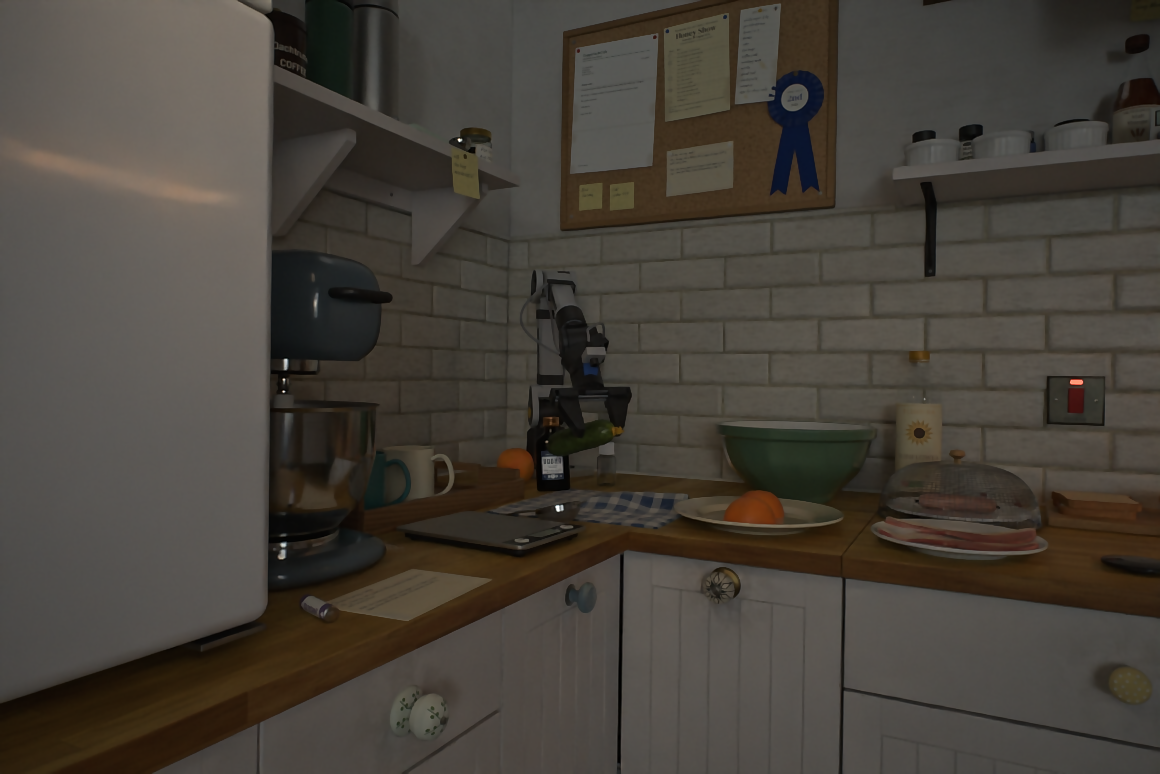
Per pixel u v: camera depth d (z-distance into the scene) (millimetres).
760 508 1086
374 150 1261
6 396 434
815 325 1555
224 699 507
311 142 1180
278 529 782
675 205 1688
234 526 568
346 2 1187
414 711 671
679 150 1683
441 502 1154
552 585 934
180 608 530
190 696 511
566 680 971
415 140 1212
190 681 536
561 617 957
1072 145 1195
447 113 1681
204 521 546
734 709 1036
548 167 1855
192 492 537
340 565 789
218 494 556
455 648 762
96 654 480
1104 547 1023
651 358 1720
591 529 1094
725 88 1632
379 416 1500
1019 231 1388
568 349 1432
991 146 1248
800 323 1568
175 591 527
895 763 942
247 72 572
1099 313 1336
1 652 433
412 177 1430
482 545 939
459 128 1720
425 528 999
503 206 1883
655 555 1088
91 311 474
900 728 939
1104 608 826
